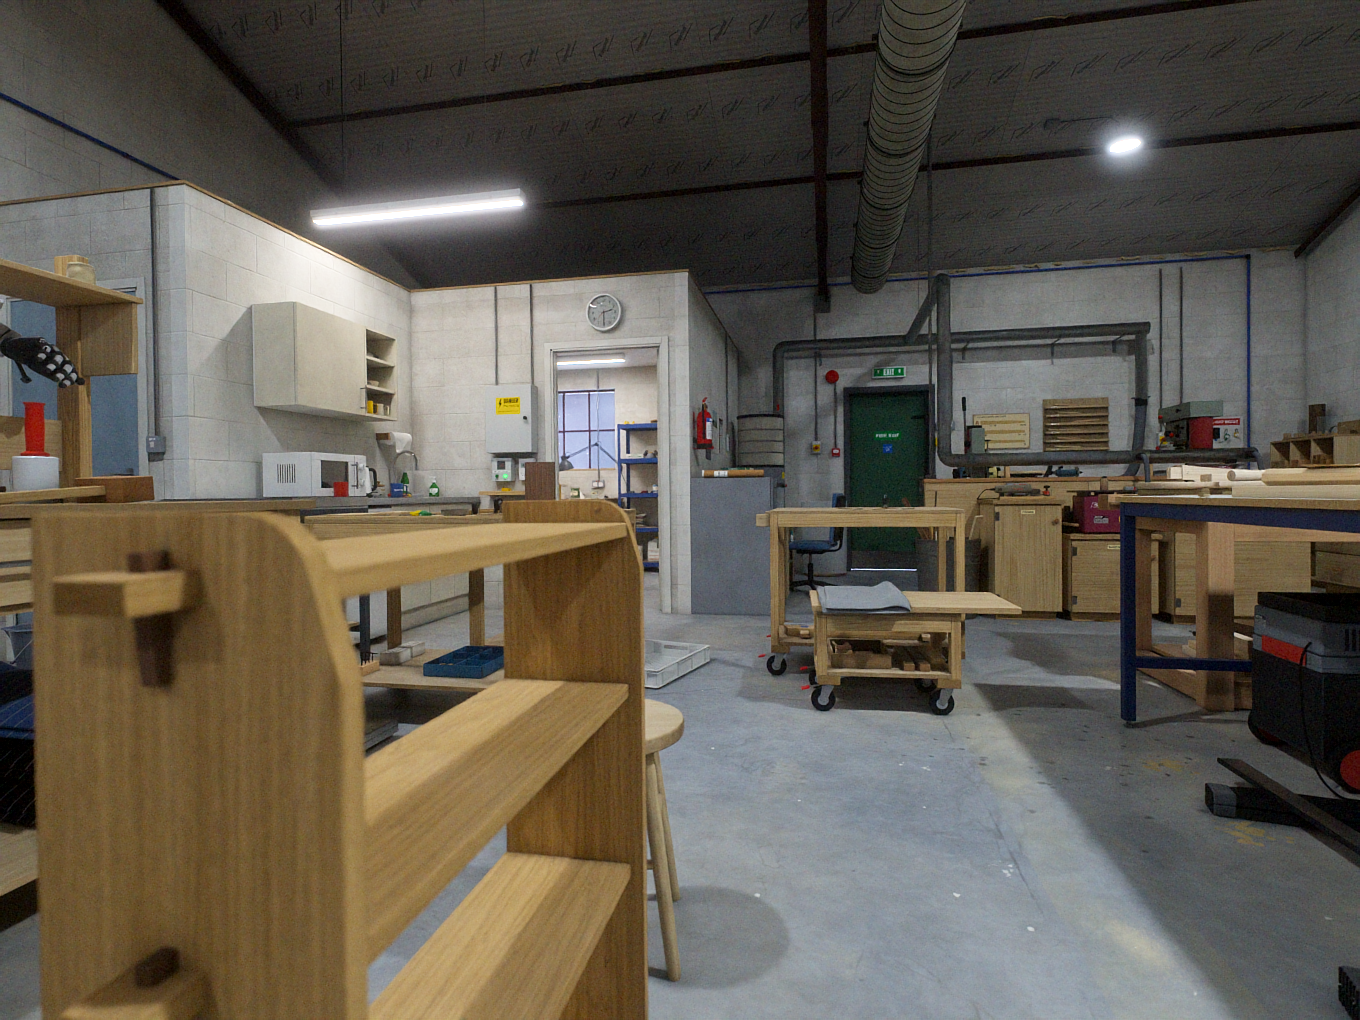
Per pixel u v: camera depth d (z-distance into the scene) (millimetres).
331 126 6371
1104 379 7593
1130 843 1830
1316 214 6788
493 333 5681
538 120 6182
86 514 440
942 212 7027
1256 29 5064
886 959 1386
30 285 2034
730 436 7693
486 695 1012
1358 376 6499
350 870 411
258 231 4263
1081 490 4874
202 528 423
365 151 6642
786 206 7060
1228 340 7352
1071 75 5492
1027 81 5562
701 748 2544
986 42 5266
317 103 6127
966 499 5458
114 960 440
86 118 4661
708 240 7628
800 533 8268
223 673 421
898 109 3887
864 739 2618
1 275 1941
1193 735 2623
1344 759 2109
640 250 7855
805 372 8231
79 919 445
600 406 8843
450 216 7377
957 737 2629
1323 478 1797
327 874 409
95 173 4715
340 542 677
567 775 1089
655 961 1388
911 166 4606
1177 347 7448
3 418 2106
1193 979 1321
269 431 4334
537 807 1099
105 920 441
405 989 802
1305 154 6108
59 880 448
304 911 412
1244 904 1557
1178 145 6006
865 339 7820
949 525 3333
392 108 6114
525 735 842
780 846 1833
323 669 407
